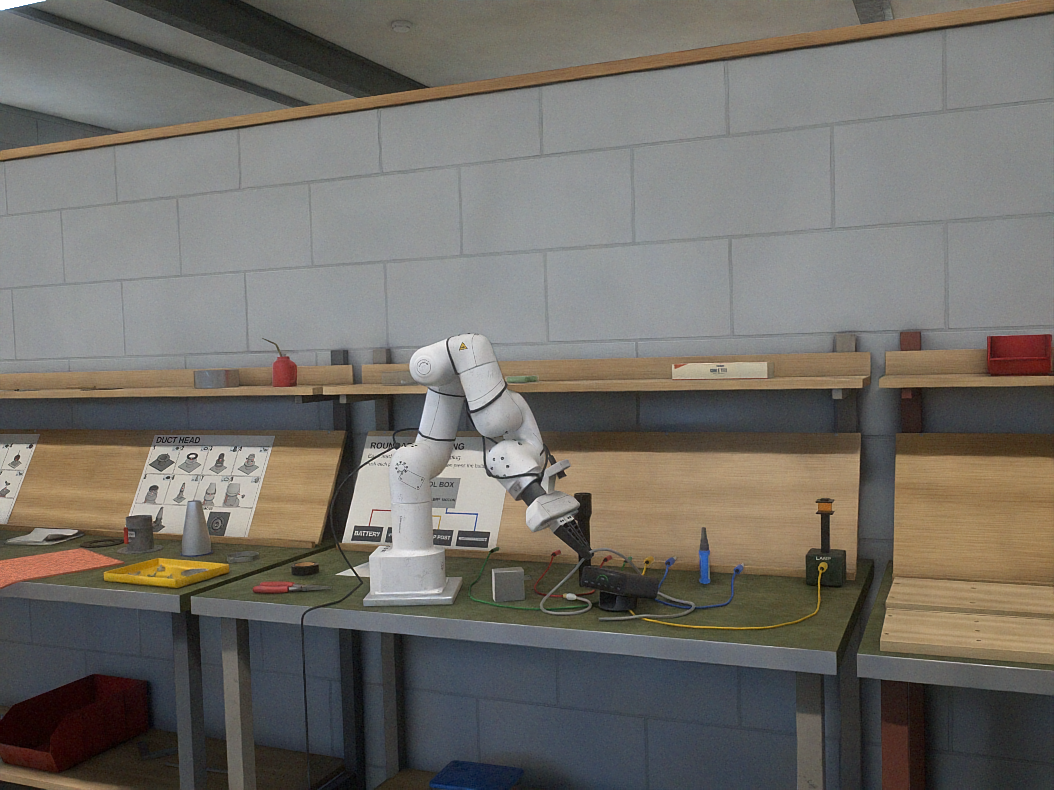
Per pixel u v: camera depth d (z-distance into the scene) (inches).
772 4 222.40
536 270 97.50
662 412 93.47
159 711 119.70
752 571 82.54
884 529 86.45
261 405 111.19
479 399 75.15
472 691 103.07
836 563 77.17
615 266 94.38
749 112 88.73
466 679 103.25
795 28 240.12
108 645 122.24
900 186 84.28
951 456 81.43
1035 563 75.90
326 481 103.10
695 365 86.75
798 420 88.70
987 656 59.27
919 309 84.29
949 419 83.91
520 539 92.36
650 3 219.26
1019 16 79.85
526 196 97.44
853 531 81.78
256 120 108.67
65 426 122.80
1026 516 77.50
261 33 219.16
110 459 115.54
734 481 87.22
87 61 248.89
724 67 89.34
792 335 88.46
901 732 62.18
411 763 106.45
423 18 224.50
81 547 103.80
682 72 90.82
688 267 91.69
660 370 91.88
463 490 96.71
